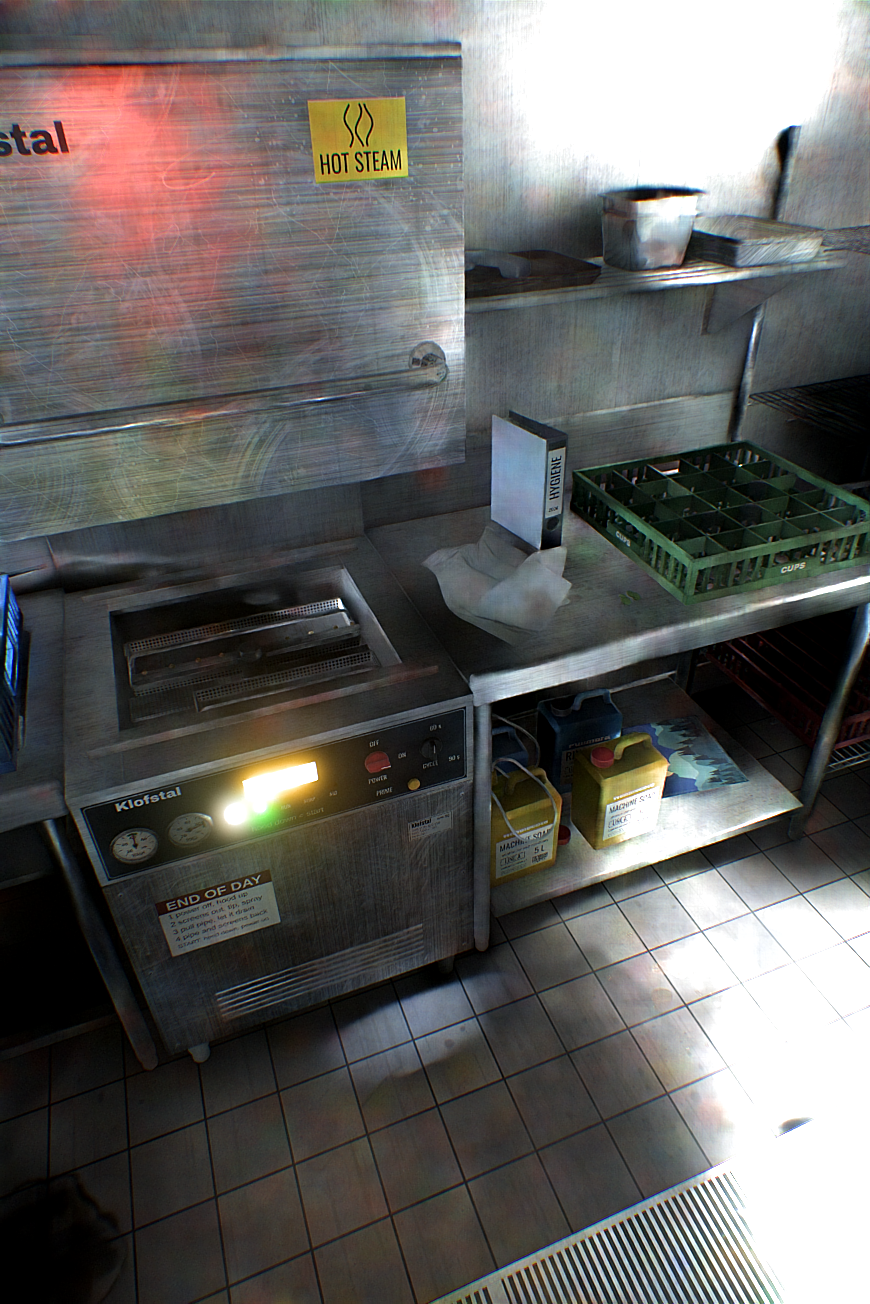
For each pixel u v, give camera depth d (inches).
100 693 56.86
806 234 63.83
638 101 66.37
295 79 33.74
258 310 37.88
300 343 39.33
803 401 83.10
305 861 58.39
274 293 37.74
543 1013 72.02
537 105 63.83
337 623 70.98
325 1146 63.56
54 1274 57.30
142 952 57.38
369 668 62.36
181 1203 60.67
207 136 33.69
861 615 71.18
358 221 37.40
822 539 65.07
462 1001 73.18
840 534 65.47
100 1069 69.15
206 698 62.47
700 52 66.10
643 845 79.80
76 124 32.00
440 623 62.95
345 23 56.74
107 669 59.22
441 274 39.98
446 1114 65.24
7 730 51.57
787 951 76.40
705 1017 71.29
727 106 69.16
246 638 69.46
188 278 36.17
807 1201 59.57
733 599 64.53
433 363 39.84
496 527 76.31
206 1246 58.38
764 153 72.51
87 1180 62.16
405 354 41.45
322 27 56.40
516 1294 55.52
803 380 87.49
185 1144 64.02
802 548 66.73
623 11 62.53
